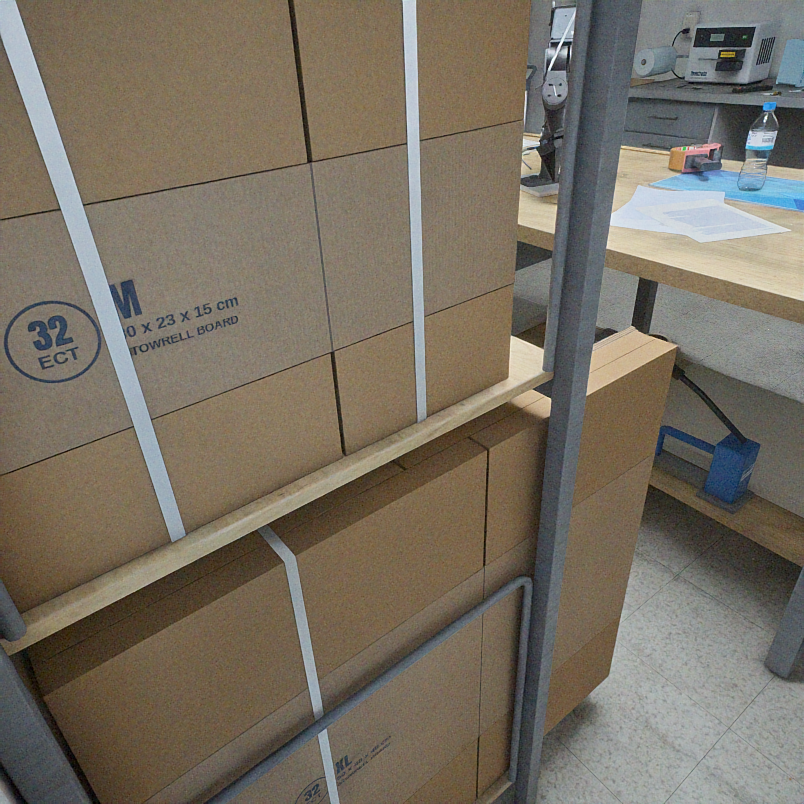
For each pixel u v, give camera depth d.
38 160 0.368
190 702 0.623
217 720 0.658
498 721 1.118
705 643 1.573
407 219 0.548
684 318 3.100
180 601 0.590
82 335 0.420
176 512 0.521
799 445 1.790
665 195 1.691
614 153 0.613
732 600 1.678
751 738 1.377
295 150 0.460
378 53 0.471
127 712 0.578
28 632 0.466
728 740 1.375
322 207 0.492
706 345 2.858
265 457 0.557
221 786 0.705
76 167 0.381
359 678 0.790
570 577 1.064
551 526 0.865
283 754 0.718
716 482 1.649
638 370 0.920
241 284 0.476
